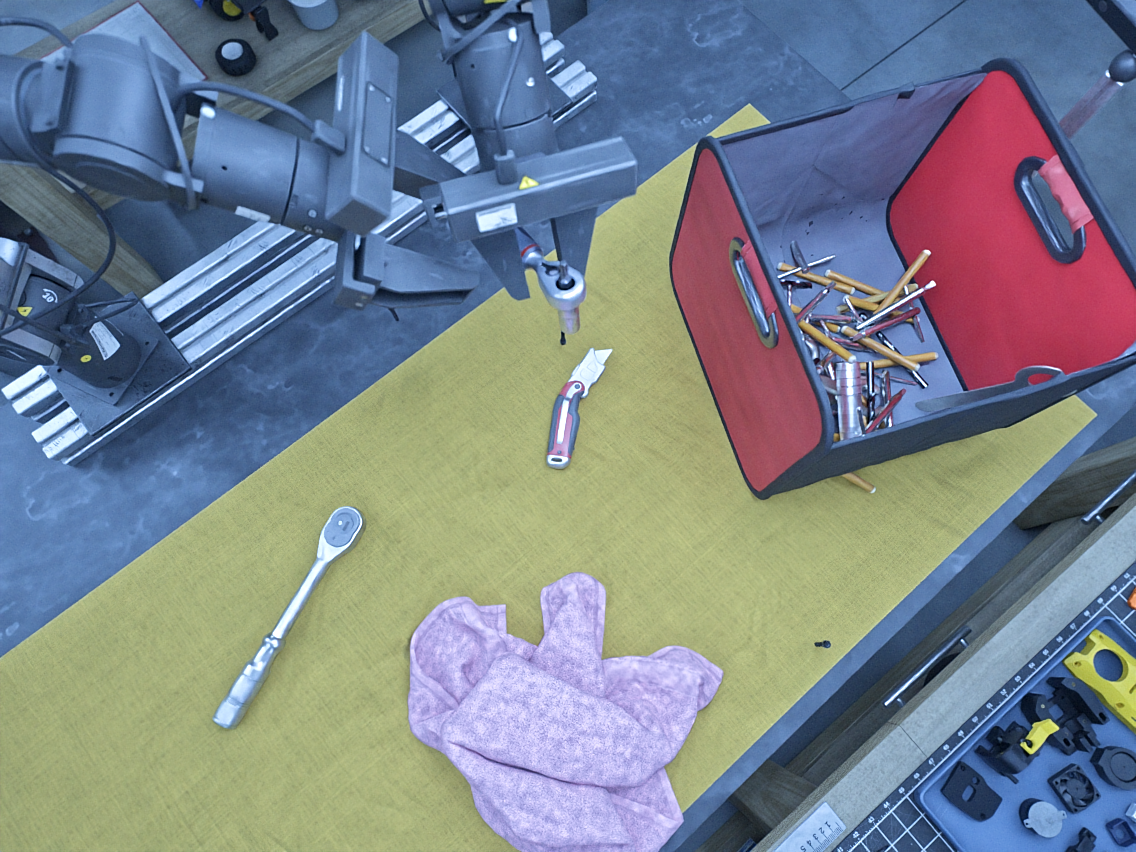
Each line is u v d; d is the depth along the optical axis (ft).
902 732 2.834
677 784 2.438
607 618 2.590
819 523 2.688
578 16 6.956
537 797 2.194
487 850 2.383
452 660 2.500
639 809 2.382
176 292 2.834
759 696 2.516
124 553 2.661
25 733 2.487
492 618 2.577
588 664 2.444
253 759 2.461
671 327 2.914
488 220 1.460
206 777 2.446
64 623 2.589
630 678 2.475
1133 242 6.256
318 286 2.909
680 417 2.805
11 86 1.276
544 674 2.340
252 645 2.566
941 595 5.418
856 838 2.721
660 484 2.730
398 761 2.458
